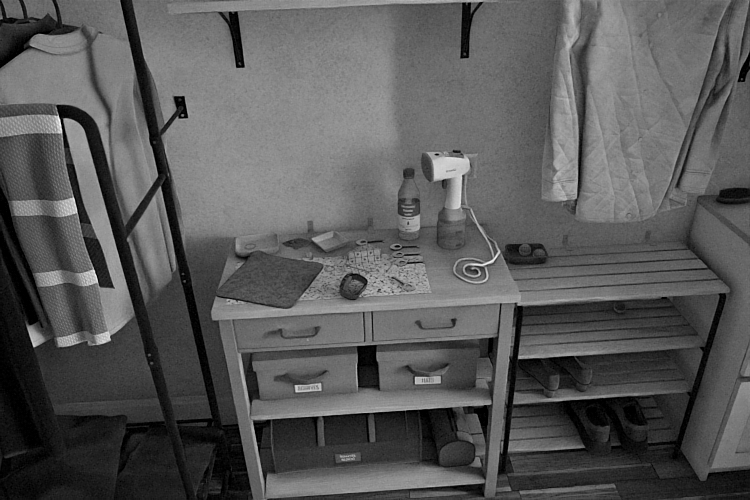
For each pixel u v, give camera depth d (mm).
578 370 1925
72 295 1257
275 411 1749
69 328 1286
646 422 2008
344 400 1781
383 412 1928
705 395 1948
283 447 1894
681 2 1438
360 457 1940
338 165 1822
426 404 1758
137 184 1616
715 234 1848
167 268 1764
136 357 2123
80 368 2132
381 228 1936
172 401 2219
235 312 1540
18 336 1285
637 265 1870
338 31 1635
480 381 1836
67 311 1269
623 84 1528
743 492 1957
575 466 2070
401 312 1589
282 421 1908
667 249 1952
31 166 1113
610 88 1521
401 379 1788
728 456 1920
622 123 1581
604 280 1802
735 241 1752
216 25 1607
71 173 1154
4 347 1326
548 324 1987
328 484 1932
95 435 1806
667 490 1974
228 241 1924
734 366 1787
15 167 1106
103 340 1305
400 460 1963
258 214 1884
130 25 1322
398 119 1765
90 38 1384
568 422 2147
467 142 1813
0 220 1304
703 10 1462
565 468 2064
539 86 1743
